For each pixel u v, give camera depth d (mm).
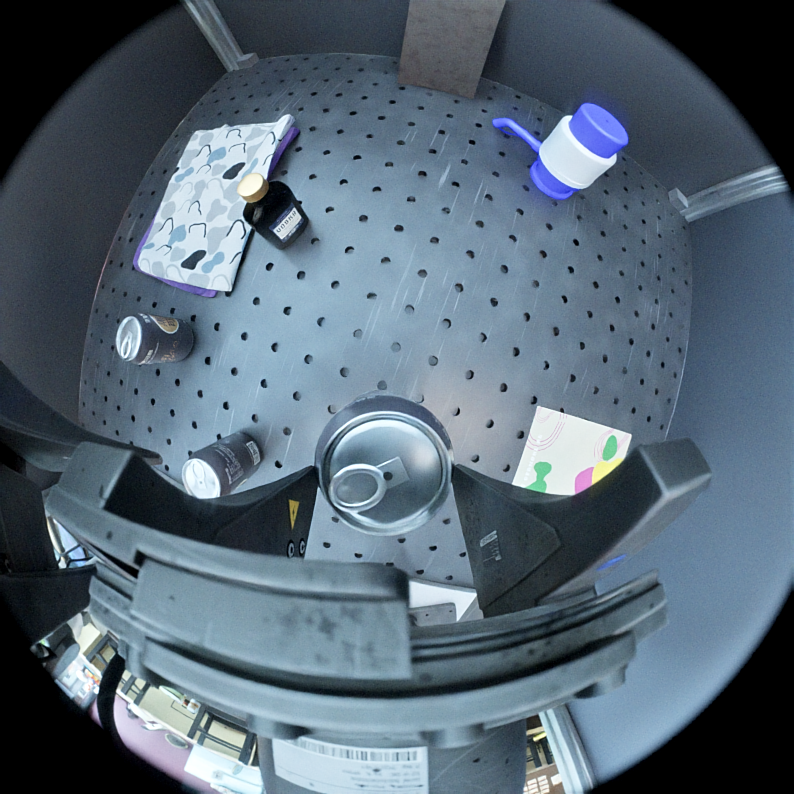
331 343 388
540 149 297
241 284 379
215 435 401
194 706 628
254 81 325
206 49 183
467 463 405
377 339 388
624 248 373
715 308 301
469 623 56
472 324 386
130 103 153
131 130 218
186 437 402
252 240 372
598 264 374
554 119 340
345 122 349
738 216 171
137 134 242
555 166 288
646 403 397
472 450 403
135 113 190
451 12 143
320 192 365
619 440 402
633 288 377
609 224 365
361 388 394
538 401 396
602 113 173
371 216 370
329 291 381
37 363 243
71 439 55
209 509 53
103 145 176
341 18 195
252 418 402
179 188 338
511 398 396
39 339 237
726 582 126
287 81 330
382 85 337
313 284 380
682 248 363
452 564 423
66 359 333
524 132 307
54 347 288
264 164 324
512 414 398
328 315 384
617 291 378
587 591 57
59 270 241
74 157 122
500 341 388
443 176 362
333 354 390
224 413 398
